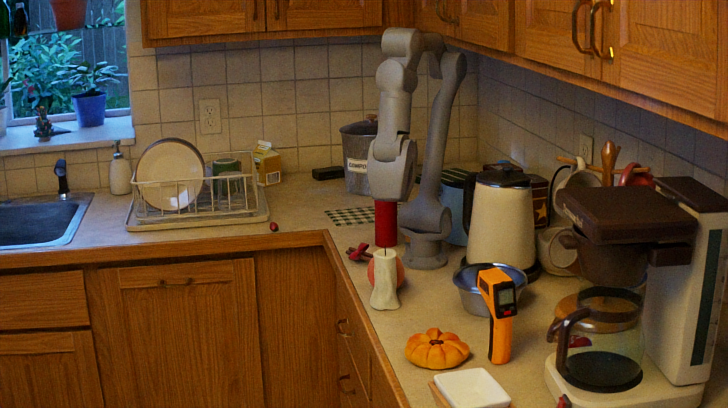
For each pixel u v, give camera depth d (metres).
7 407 2.085
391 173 1.552
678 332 1.119
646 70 0.987
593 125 1.825
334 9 2.208
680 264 1.060
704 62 0.853
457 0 1.779
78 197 2.436
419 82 2.630
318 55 2.551
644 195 1.151
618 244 1.073
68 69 2.779
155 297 2.066
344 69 2.578
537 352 1.373
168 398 2.153
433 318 1.530
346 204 2.282
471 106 2.682
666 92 0.942
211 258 2.077
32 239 2.398
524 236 1.653
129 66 2.624
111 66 2.718
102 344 2.097
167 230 2.098
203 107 2.534
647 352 1.238
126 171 2.440
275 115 2.585
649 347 1.230
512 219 1.638
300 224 2.117
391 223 1.907
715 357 1.297
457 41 1.880
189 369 2.138
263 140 2.603
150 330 2.087
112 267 2.026
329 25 2.219
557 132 2.041
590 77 1.159
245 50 2.509
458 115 2.684
